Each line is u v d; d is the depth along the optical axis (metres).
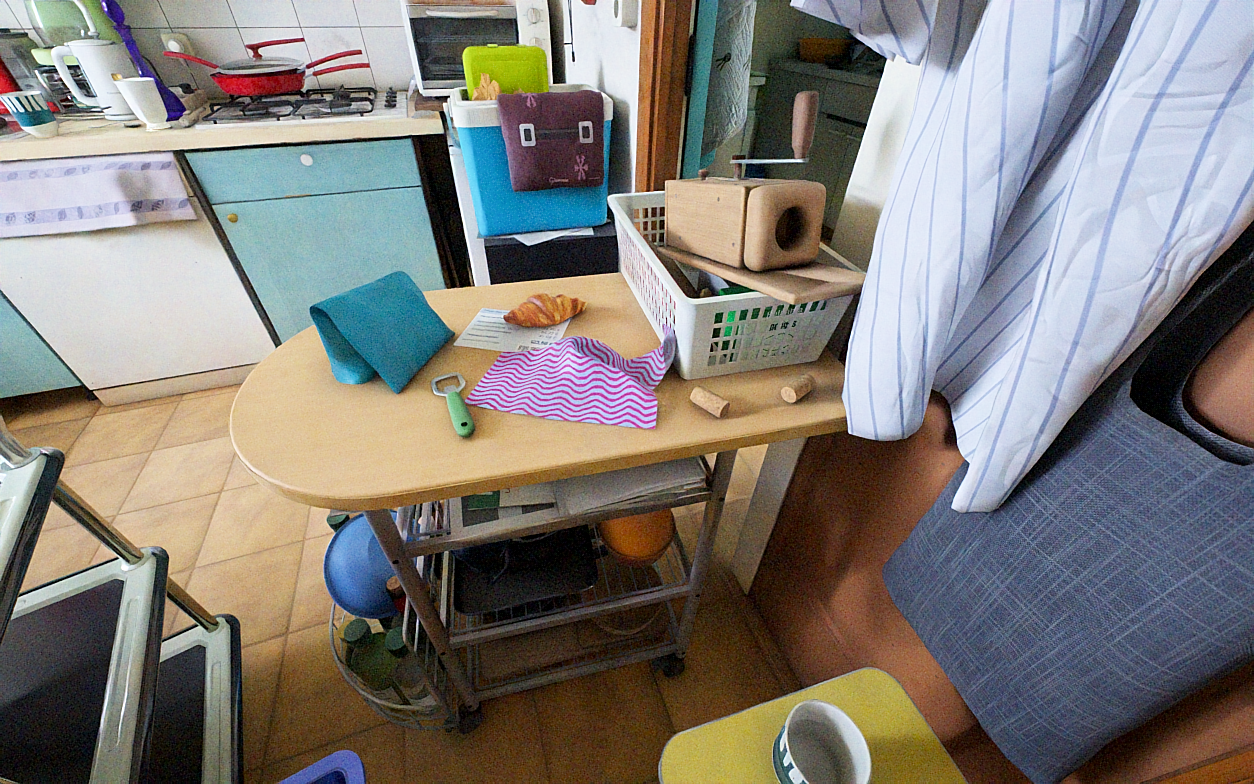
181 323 1.616
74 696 0.666
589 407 0.583
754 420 0.572
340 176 1.515
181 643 0.959
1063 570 0.400
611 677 1.042
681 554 0.890
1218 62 0.257
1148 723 0.439
